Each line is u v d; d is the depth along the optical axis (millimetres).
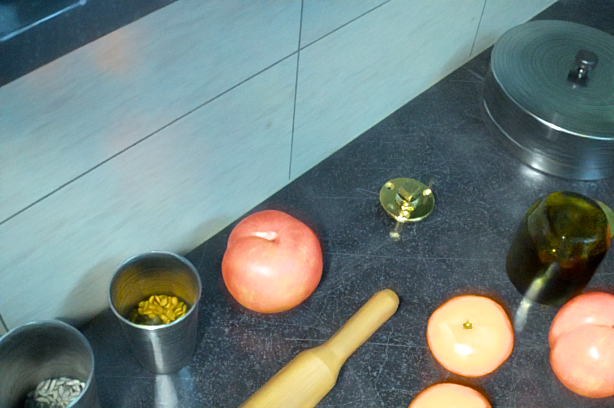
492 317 577
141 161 534
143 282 563
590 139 702
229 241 603
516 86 735
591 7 962
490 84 768
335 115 711
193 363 587
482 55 872
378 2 642
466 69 853
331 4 591
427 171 742
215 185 629
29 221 483
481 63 862
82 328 598
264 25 544
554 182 747
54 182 479
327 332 615
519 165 758
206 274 643
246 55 550
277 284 571
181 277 559
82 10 254
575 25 816
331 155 746
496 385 594
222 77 545
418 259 671
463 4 769
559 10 950
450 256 676
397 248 677
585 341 548
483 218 708
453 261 672
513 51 770
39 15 245
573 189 743
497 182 740
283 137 664
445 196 723
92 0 255
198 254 656
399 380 591
